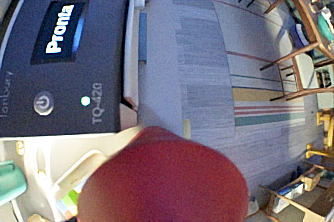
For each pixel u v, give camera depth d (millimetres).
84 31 69
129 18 94
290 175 1258
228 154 1090
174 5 1064
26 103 52
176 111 231
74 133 67
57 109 62
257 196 1148
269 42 1252
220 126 1084
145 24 180
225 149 1086
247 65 1158
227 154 1089
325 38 476
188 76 1053
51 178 186
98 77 75
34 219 148
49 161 188
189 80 1053
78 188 167
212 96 1081
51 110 60
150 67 226
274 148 1195
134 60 122
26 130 51
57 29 59
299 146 1298
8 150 164
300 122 1305
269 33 1268
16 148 170
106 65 78
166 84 230
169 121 229
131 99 104
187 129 260
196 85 1061
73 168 179
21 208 159
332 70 1065
